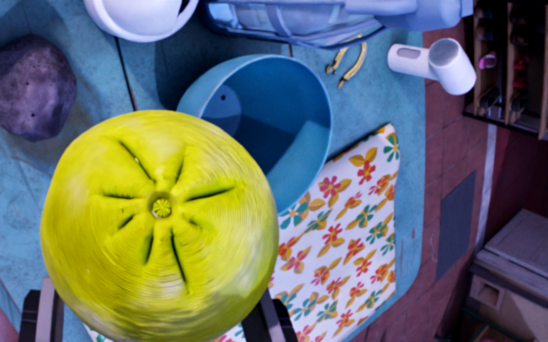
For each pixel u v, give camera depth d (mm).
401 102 790
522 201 3758
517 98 2163
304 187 526
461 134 2509
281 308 171
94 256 114
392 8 288
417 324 3007
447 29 2108
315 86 495
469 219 2970
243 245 128
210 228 122
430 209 2529
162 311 119
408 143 843
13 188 422
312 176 527
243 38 546
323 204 695
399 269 982
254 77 529
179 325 124
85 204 118
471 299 3479
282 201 523
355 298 890
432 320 3176
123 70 473
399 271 985
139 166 124
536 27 2090
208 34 514
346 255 820
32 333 128
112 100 467
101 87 454
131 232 114
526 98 2200
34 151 426
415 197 923
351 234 808
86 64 435
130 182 118
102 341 514
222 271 124
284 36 404
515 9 1933
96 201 118
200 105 405
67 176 125
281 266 715
